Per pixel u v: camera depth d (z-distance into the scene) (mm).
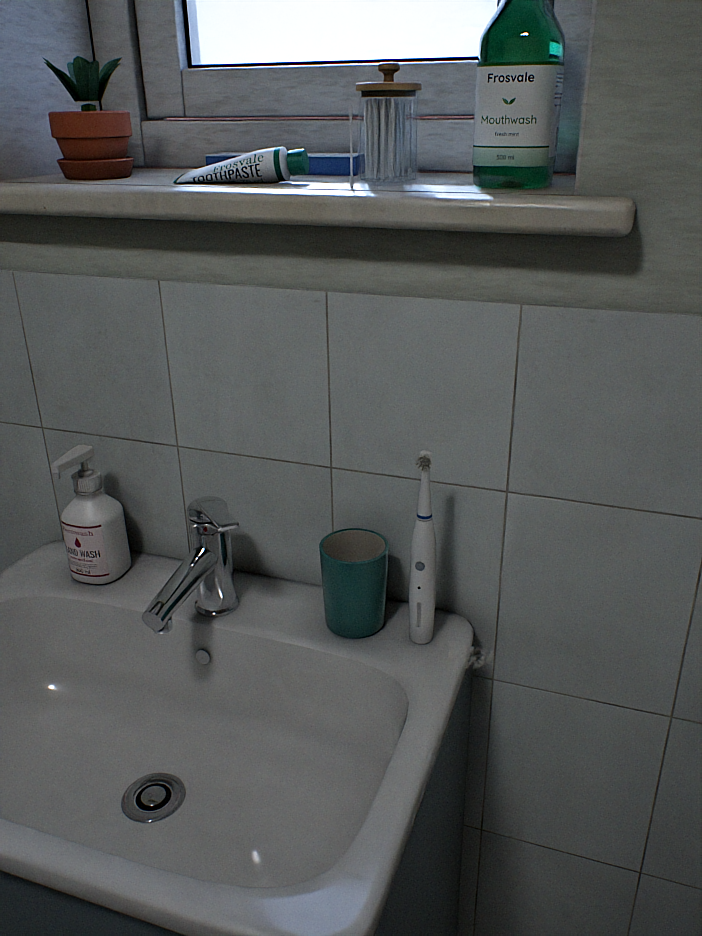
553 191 740
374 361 834
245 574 998
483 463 839
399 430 856
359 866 615
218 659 919
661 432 764
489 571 889
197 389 922
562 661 905
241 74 991
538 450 813
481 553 884
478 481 849
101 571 969
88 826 820
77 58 856
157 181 884
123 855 787
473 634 889
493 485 845
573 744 946
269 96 991
